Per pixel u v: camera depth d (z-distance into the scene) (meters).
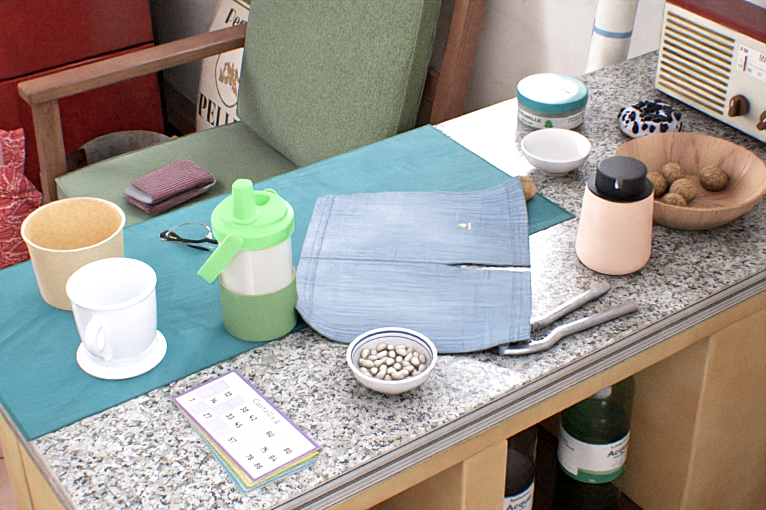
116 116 3.224
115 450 1.164
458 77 2.233
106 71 2.510
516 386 1.237
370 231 1.472
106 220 1.388
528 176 1.584
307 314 1.307
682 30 1.684
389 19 2.234
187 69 3.524
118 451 1.163
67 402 1.221
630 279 1.391
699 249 1.440
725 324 1.455
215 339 1.304
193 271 1.410
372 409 1.209
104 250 1.318
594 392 1.359
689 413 1.535
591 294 1.350
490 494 1.332
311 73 2.428
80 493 1.117
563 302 1.355
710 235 1.465
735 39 1.612
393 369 1.217
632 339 1.317
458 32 2.195
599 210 1.357
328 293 1.367
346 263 1.416
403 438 1.174
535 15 2.170
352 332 1.309
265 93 2.572
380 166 1.607
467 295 1.363
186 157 2.592
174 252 1.443
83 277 1.256
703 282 1.385
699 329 1.426
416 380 1.195
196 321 1.330
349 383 1.243
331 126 2.395
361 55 2.302
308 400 1.221
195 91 3.528
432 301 1.354
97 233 1.403
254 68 2.603
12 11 2.930
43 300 1.365
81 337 1.248
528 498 1.490
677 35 1.695
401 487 1.233
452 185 1.565
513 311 1.334
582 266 1.413
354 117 2.338
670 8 1.689
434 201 1.528
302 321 1.329
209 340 1.302
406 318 1.329
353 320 1.327
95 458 1.155
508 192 1.514
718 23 1.631
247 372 1.259
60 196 2.535
